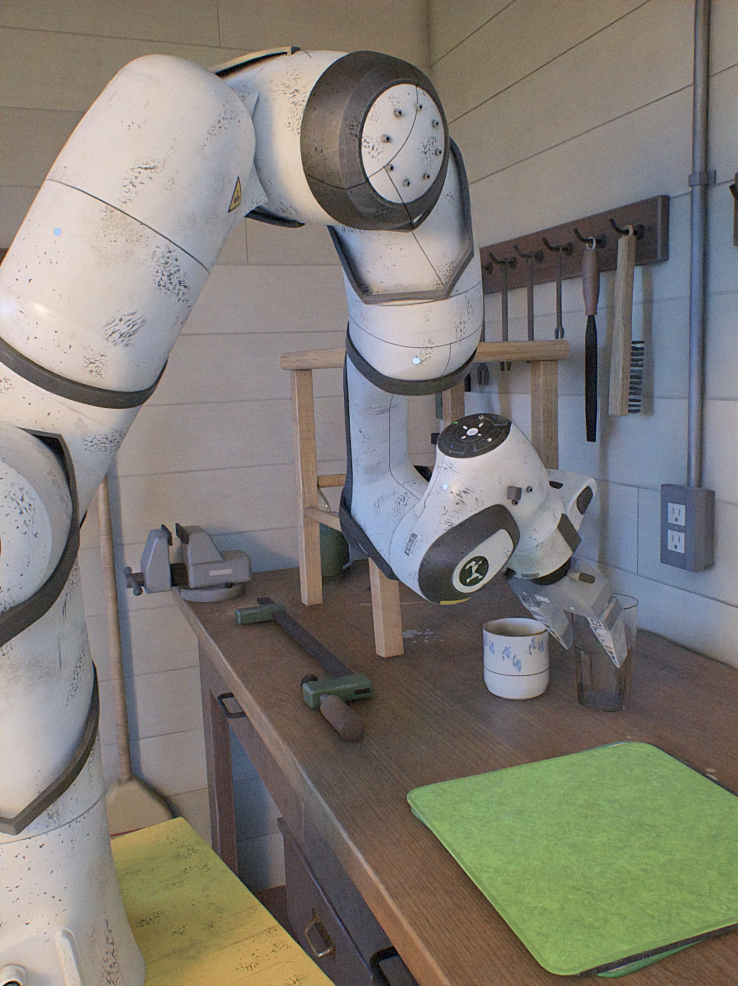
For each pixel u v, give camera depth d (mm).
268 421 1860
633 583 1389
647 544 1348
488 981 597
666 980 591
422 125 523
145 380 534
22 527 435
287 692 1146
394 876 723
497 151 1661
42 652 497
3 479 434
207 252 528
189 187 501
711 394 1192
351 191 525
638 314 1320
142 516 1789
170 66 500
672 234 1236
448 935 646
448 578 785
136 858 750
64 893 534
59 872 534
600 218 1357
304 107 523
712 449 1200
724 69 1121
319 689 1082
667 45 1213
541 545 850
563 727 1004
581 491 894
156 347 525
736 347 1143
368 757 946
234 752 1924
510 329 1674
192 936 643
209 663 1653
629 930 631
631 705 1059
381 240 634
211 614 1529
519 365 1655
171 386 1778
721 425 1180
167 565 1587
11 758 509
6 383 540
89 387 519
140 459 1774
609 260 1346
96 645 1788
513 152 1609
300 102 526
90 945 541
